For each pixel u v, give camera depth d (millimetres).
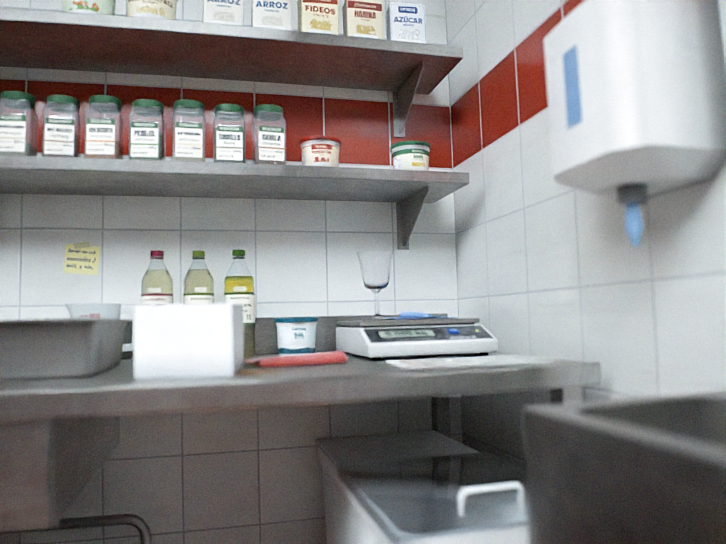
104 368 1024
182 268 1527
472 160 1613
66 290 1451
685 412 684
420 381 913
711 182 823
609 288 1050
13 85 1456
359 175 1398
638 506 480
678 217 887
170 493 1474
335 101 1670
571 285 1165
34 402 773
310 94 1653
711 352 826
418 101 1736
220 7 1426
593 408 653
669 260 906
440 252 1714
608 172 820
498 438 1471
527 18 1315
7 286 1417
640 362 971
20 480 767
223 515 1503
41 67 1465
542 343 1271
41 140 1463
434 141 1738
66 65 1461
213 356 929
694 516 421
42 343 929
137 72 1523
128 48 1386
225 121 1586
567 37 861
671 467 442
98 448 1111
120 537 1435
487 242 1528
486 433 1537
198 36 1341
